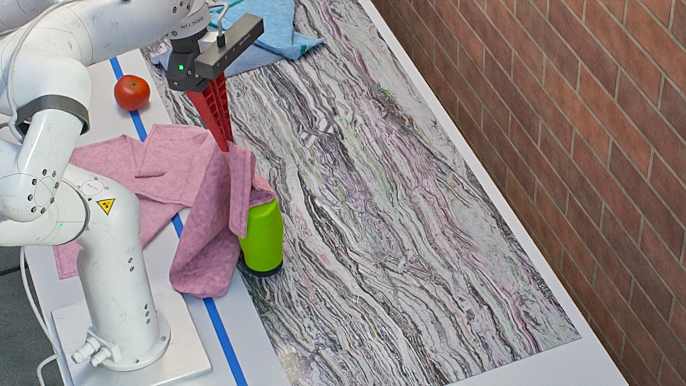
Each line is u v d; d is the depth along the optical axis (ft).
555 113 7.294
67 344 6.731
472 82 8.349
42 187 5.081
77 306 6.906
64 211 5.647
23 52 5.178
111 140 7.834
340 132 7.806
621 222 6.903
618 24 6.297
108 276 6.198
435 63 8.892
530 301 6.856
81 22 5.470
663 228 6.471
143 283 6.387
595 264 7.373
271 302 6.924
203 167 7.548
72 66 5.140
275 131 7.835
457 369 6.573
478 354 6.632
